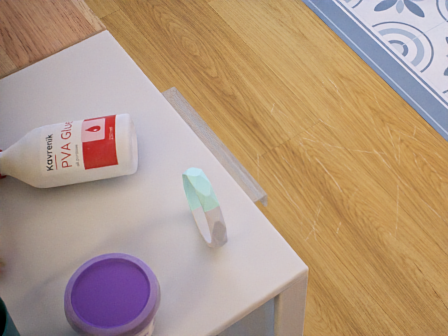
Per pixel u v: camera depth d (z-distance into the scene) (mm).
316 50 2223
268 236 882
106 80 989
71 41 1127
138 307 758
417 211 1954
